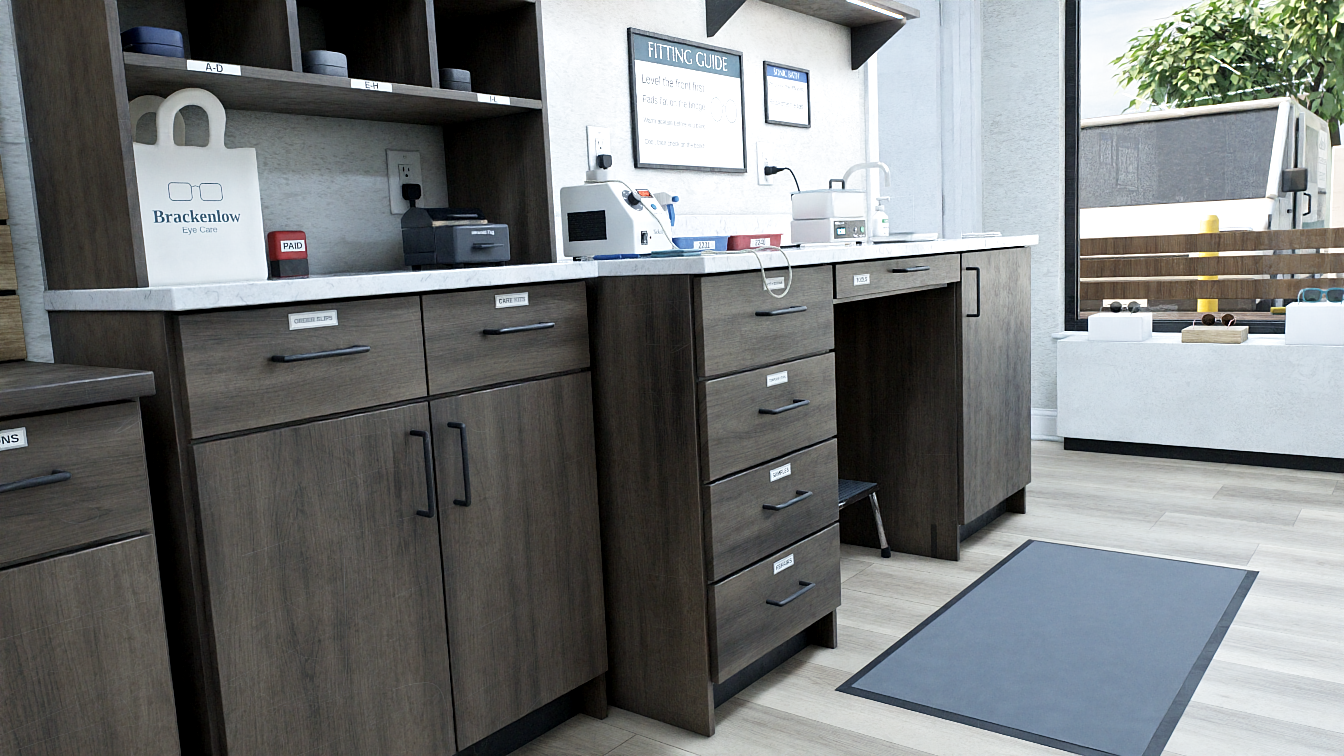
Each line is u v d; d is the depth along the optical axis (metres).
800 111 3.129
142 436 1.253
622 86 2.467
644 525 1.913
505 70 1.902
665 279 1.803
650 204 2.099
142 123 1.570
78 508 1.180
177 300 1.242
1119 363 3.959
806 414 2.079
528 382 1.751
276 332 1.370
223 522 1.321
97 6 1.264
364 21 1.742
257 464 1.356
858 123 3.443
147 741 1.255
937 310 2.755
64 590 1.171
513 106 1.806
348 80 1.532
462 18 1.925
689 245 2.397
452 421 1.619
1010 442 3.066
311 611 1.430
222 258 1.504
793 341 2.026
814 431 2.109
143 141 1.572
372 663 1.516
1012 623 2.345
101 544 1.210
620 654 1.998
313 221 1.812
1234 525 3.027
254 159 1.536
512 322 1.714
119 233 1.309
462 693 1.660
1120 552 2.824
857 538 3.005
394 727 1.553
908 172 4.434
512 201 1.937
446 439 1.611
